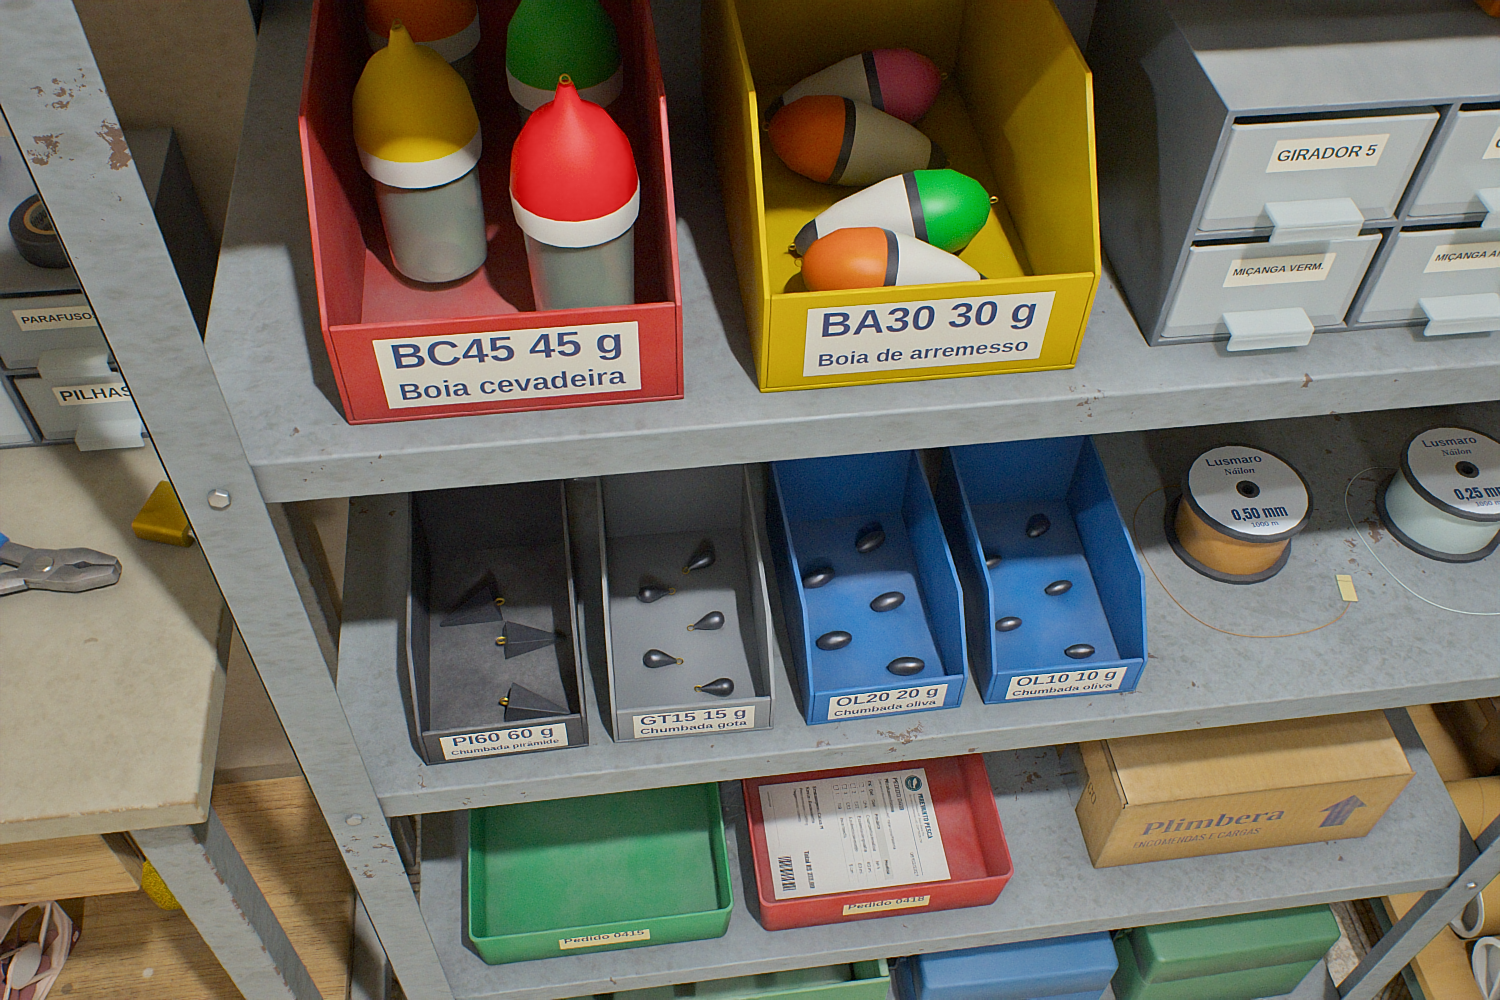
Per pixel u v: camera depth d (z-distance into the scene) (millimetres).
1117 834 1110
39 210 813
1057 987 1316
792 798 1189
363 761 784
